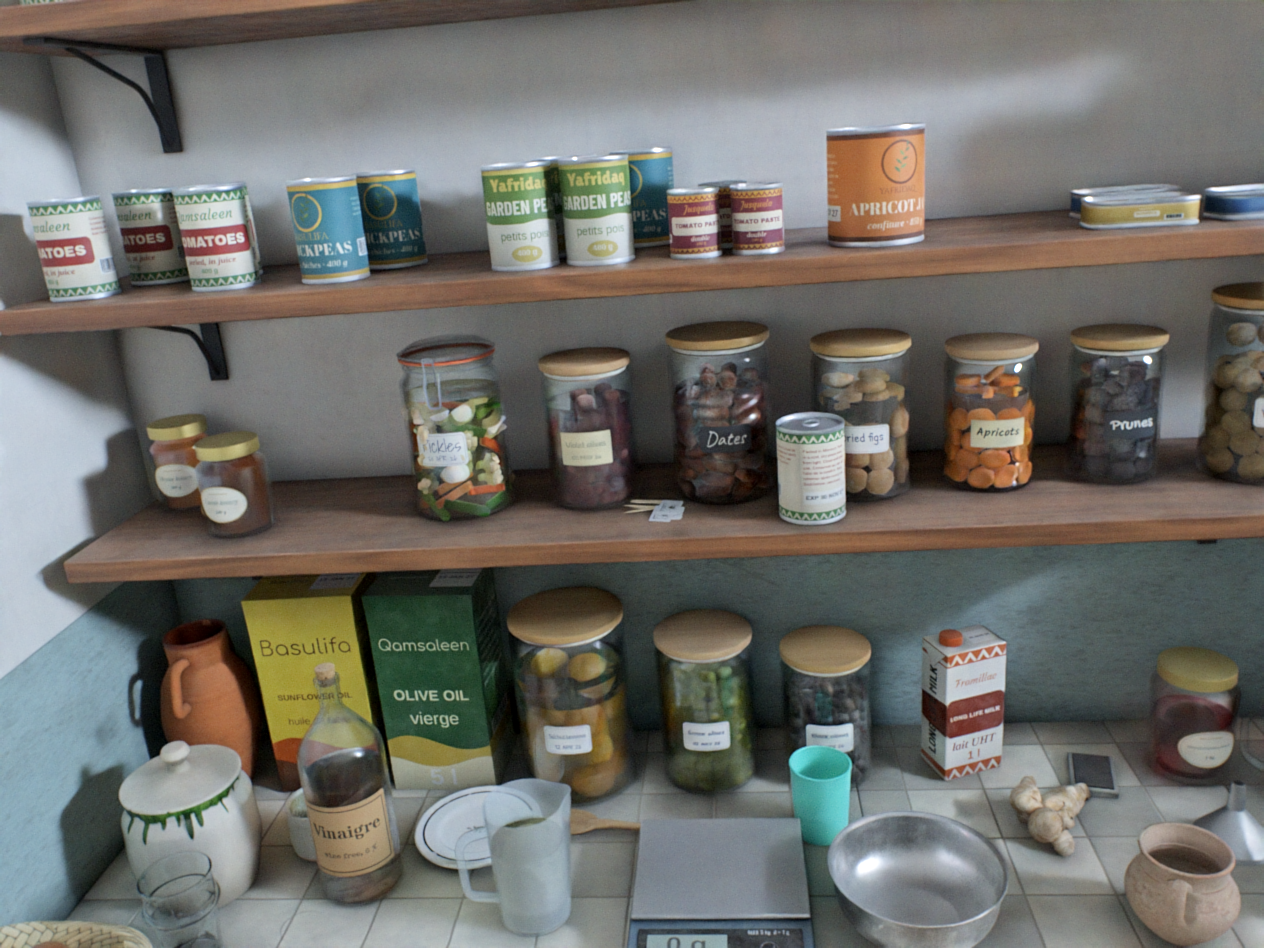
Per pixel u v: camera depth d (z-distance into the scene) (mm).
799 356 1386
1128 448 1213
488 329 1409
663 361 1403
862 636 1411
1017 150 1283
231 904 1289
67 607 1327
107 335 1439
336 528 1296
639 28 1274
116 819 1406
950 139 1285
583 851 1332
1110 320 1338
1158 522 1130
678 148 1314
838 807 1289
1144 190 1163
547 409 1273
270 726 1470
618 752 1459
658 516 1243
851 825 1225
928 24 1246
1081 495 1208
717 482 1257
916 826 1238
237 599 1573
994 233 1129
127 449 1474
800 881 1193
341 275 1168
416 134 1335
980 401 1211
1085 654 1488
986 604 1476
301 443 1485
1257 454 1192
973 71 1258
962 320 1354
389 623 1402
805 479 1170
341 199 1149
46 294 1315
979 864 1192
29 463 1268
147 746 1486
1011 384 1234
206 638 1506
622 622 1438
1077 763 1405
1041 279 1329
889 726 1544
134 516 1400
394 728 1455
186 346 1452
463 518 1295
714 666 1361
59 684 1303
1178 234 1032
